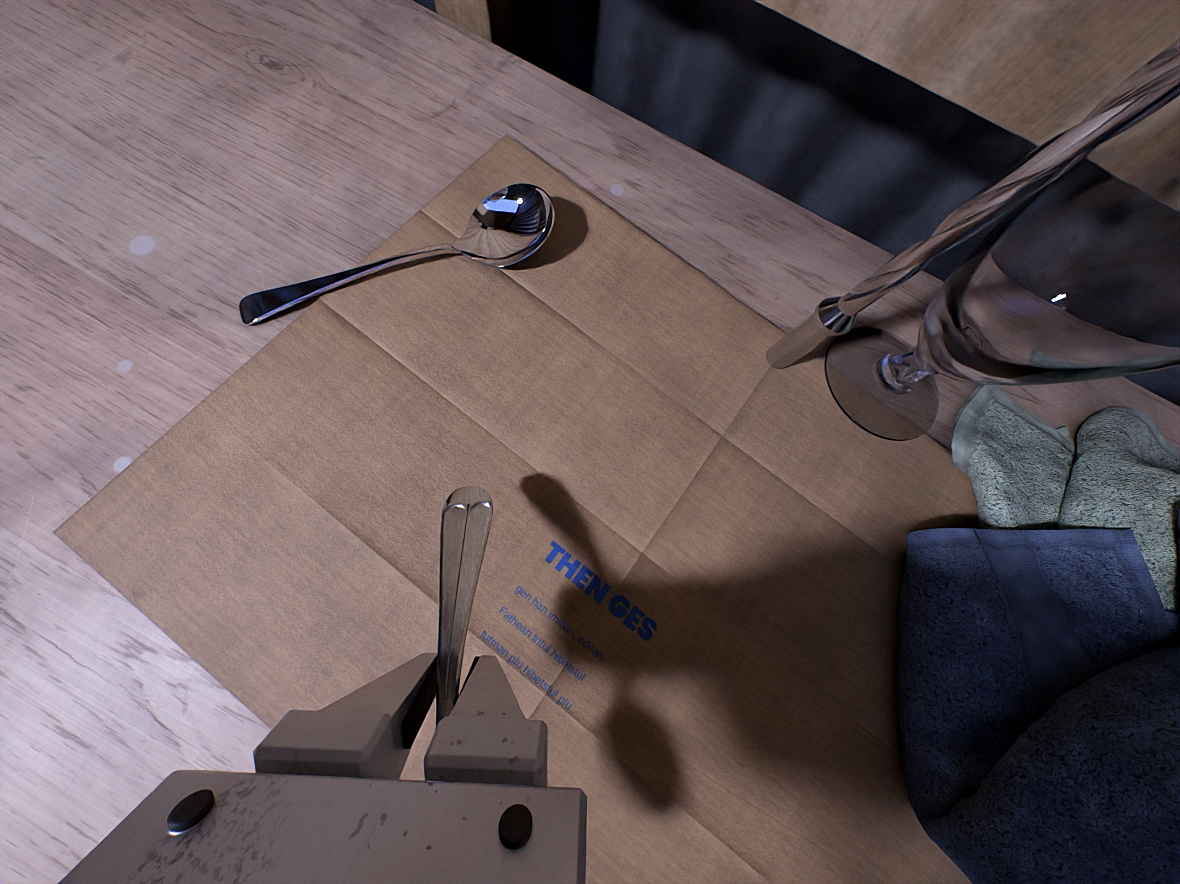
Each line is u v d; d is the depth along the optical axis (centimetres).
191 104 22.1
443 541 14.2
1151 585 15.9
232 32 23.6
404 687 10.8
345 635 16.4
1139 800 12.0
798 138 29.2
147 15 23.3
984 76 16.7
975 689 15.7
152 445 17.4
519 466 18.7
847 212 32.1
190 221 20.5
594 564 18.0
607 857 15.4
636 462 19.3
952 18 15.8
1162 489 17.0
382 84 23.7
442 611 12.5
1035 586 16.5
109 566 16.2
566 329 20.6
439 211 21.6
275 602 16.4
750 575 18.5
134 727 15.3
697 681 17.2
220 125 22.0
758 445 20.1
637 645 17.3
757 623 18.0
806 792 16.6
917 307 23.6
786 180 32.6
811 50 25.4
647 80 31.8
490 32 25.6
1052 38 15.0
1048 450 20.9
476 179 22.3
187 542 16.6
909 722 16.5
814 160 30.9
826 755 17.0
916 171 27.7
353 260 20.8
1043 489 19.2
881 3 16.3
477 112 23.9
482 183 22.3
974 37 15.9
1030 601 16.2
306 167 21.9
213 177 21.2
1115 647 15.3
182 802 7.1
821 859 16.1
